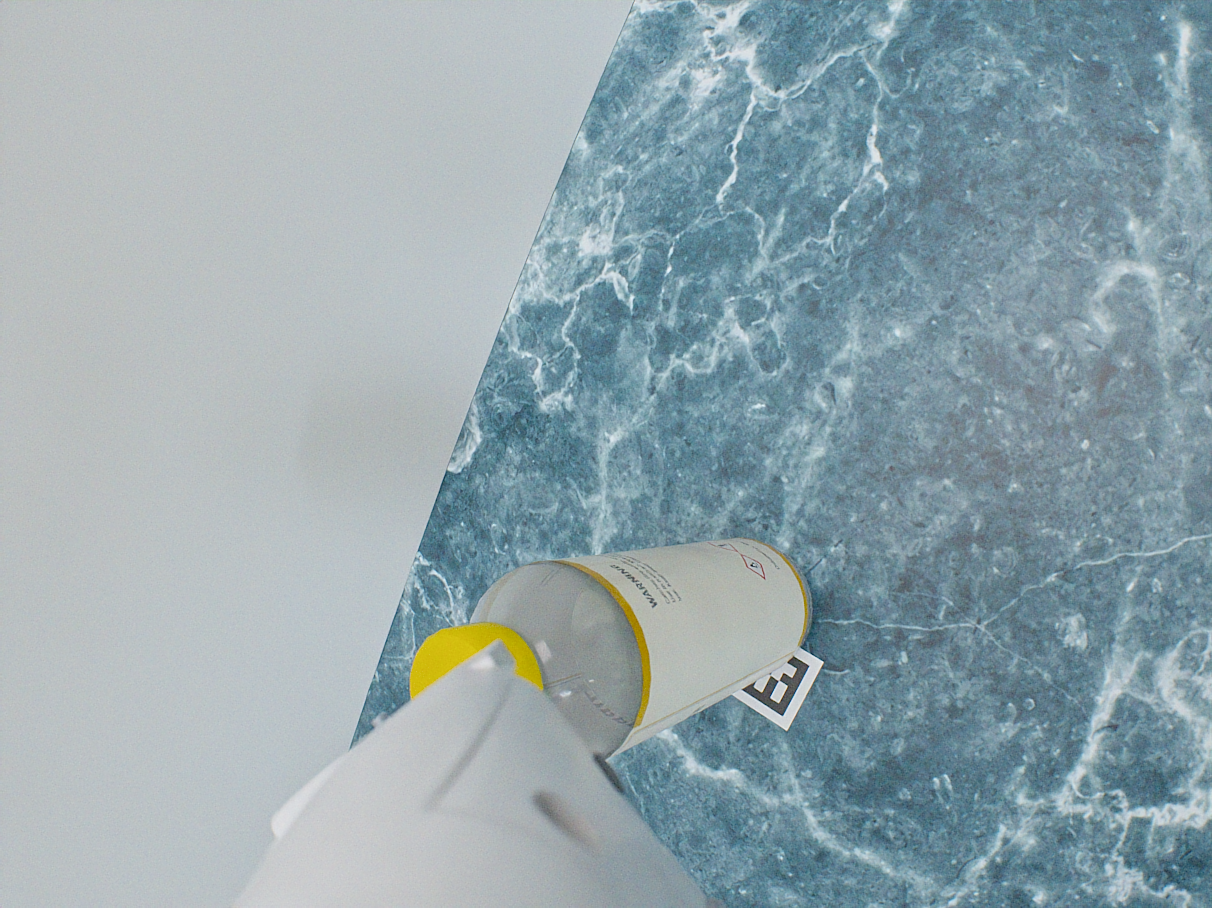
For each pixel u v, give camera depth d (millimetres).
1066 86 346
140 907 495
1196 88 310
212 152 332
